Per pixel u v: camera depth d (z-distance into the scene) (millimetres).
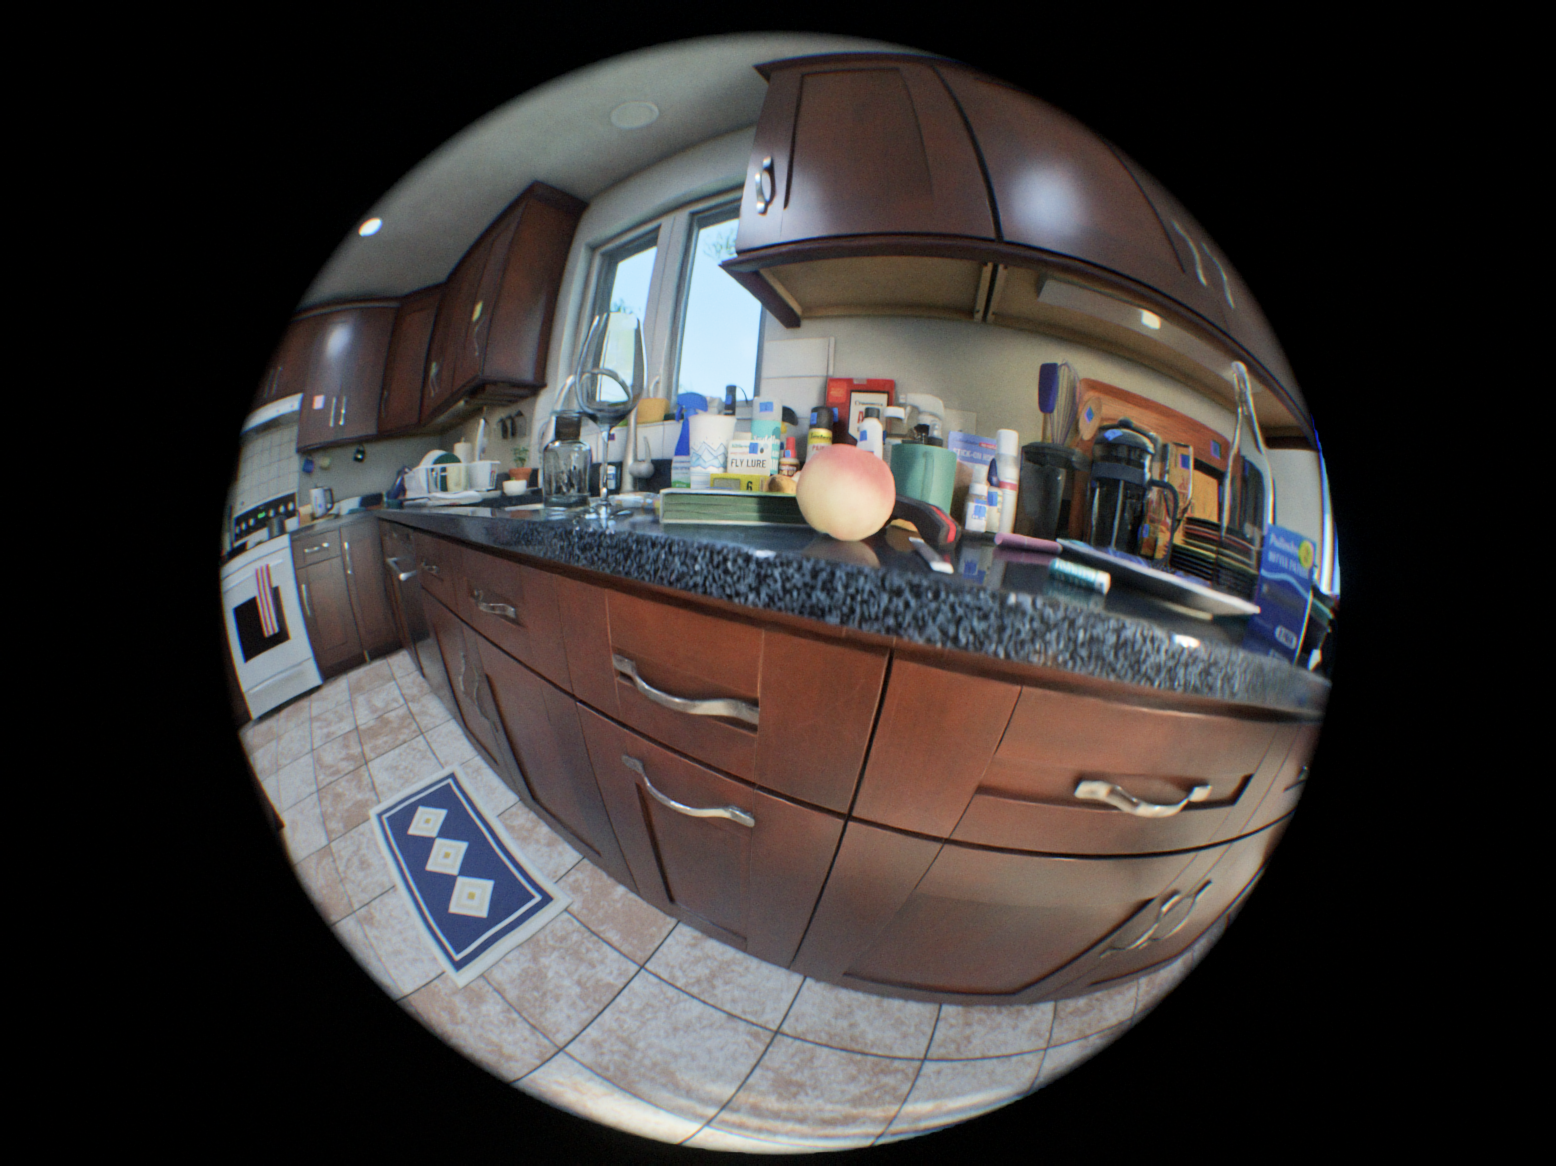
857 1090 179
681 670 311
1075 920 209
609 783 441
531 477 1294
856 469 247
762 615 286
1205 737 129
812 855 313
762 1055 290
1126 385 470
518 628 439
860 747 257
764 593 223
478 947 342
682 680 325
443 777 801
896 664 230
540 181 563
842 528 266
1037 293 397
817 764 277
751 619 282
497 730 636
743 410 967
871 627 200
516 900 527
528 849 696
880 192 338
